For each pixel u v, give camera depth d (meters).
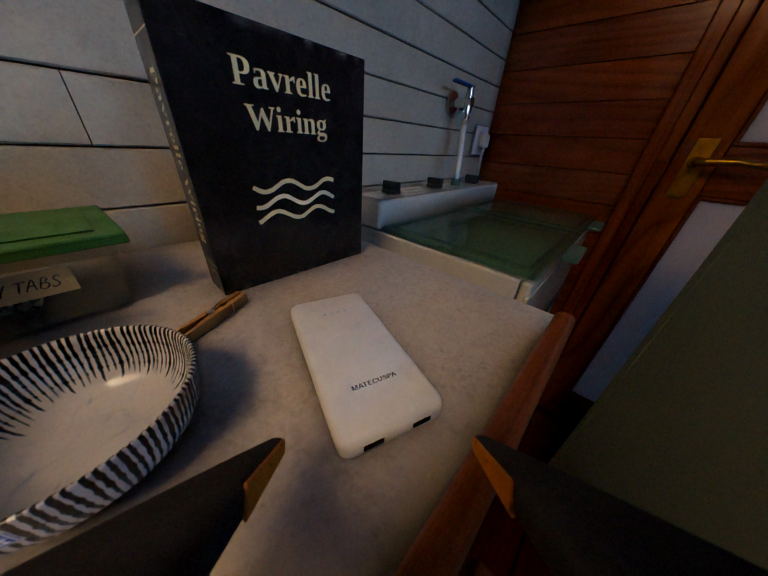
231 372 0.184
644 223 0.753
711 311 0.388
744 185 0.617
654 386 0.458
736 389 0.343
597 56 0.704
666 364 0.443
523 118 0.862
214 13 0.184
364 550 0.108
